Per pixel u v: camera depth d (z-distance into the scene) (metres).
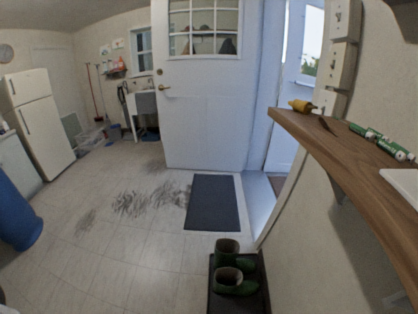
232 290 0.586
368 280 0.145
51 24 0.928
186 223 1.108
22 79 0.739
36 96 0.997
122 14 1.512
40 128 1.150
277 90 1.187
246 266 0.770
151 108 1.959
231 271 0.559
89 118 2.664
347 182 0.085
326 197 0.346
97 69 2.003
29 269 0.501
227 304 0.616
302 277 0.376
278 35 0.888
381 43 0.116
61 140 1.529
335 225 0.292
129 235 0.979
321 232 0.343
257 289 0.653
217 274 0.570
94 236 0.918
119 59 1.887
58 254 0.703
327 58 0.254
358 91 0.215
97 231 0.961
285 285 0.466
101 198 1.276
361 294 0.145
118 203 1.244
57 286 0.509
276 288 0.533
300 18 0.740
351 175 0.081
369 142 0.142
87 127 2.633
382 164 0.091
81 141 2.307
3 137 0.671
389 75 0.126
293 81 1.081
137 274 0.739
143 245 0.924
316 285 0.296
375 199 0.058
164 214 1.180
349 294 0.175
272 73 1.093
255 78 1.136
